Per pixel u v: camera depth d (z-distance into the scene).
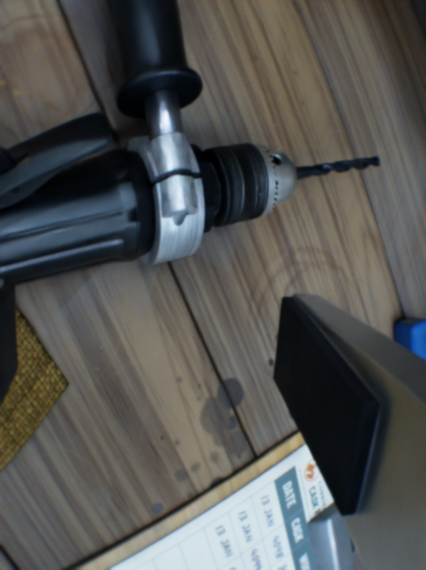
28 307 0.256
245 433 0.330
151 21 0.223
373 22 0.377
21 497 0.255
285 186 0.281
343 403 0.051
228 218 0.267
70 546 0.269
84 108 0.266
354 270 0.368
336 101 0.357
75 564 0.270
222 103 0.308
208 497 0.309
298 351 0.067
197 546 0.305
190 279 0.302
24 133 0.250
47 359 0.260
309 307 0.069
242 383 0.323
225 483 0.315
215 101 0.306
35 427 0.257
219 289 0.312
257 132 0.322
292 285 0.340
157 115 0.228
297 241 0.341
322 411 0.057
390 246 0.389
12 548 0.251
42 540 0.260
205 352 0.310
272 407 0.336
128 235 0.230
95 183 0.221
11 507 0.252
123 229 0.228
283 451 0.337
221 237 0.311
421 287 0.411
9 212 0.202
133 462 0.288
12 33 0.242
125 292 0.283
